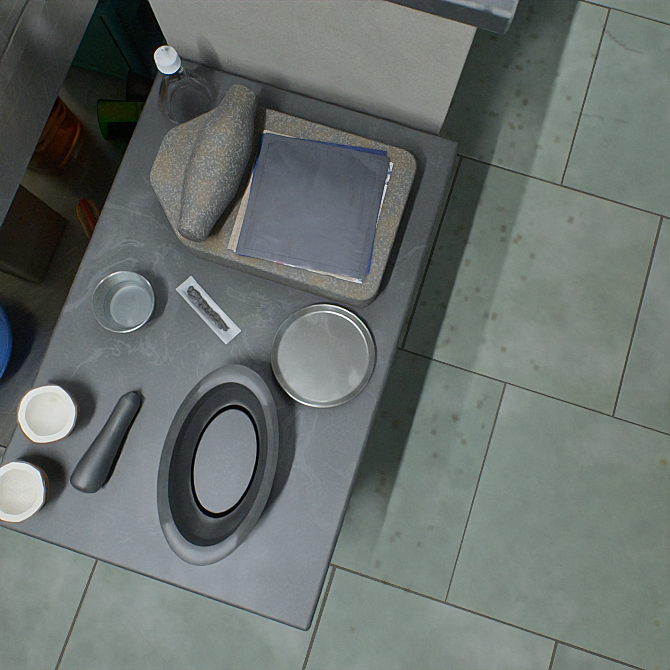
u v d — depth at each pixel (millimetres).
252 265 924
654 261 1530
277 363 961
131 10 1202
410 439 1458
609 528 1425
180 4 928
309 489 933
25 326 1288
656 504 1434
